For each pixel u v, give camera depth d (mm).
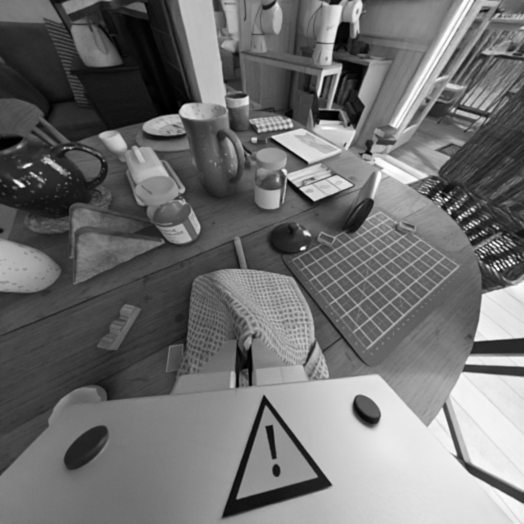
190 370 183
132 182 396
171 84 1125
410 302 255
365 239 323
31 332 227
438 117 2810
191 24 613
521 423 731
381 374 208
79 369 205
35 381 198
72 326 232
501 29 2248
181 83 896
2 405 186
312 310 250
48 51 1373
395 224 347
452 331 237
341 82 1781
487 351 344
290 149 509
